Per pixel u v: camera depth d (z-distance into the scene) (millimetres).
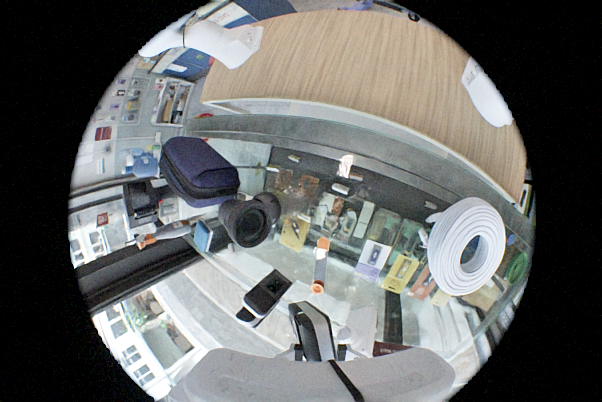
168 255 632
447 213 187
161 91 1239
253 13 458
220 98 440
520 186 128
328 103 324
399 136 744
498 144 151
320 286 335
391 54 212
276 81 349
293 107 1048
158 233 416
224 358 90
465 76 133
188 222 517
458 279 170
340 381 72
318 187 297
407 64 206
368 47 227
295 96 343
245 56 346
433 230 212
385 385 59
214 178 278
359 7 507
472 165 225
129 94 818
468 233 154
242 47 304
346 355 124
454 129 211
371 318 261
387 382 61
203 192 268
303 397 59
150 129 1484
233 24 546
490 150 171
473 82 116
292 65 318
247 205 234
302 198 315
